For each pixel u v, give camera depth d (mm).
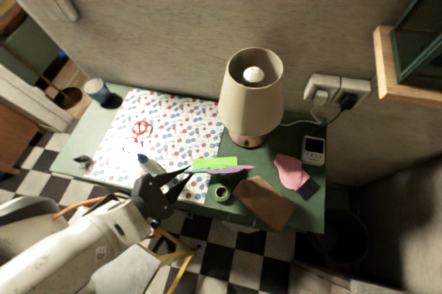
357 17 444
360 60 535
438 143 772
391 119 711
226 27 534
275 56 496
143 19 568
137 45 662
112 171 719
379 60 416
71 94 1958
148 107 830
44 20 653
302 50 546
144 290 621
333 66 569
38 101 1535
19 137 1598
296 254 1336
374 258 1109
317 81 588
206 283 1287
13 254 286
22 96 1435
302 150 707
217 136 762
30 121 1654
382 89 385
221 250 1363
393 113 682
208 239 1394
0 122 1463
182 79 767
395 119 706
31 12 635
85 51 745
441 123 675
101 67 811
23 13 1745
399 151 880
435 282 759
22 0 602
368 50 505
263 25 507
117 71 811
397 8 413
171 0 502
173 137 767
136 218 292
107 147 760
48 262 246
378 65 416
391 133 781
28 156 1716
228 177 696
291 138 750
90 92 819
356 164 1083
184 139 762
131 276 634
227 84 493
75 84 2037
